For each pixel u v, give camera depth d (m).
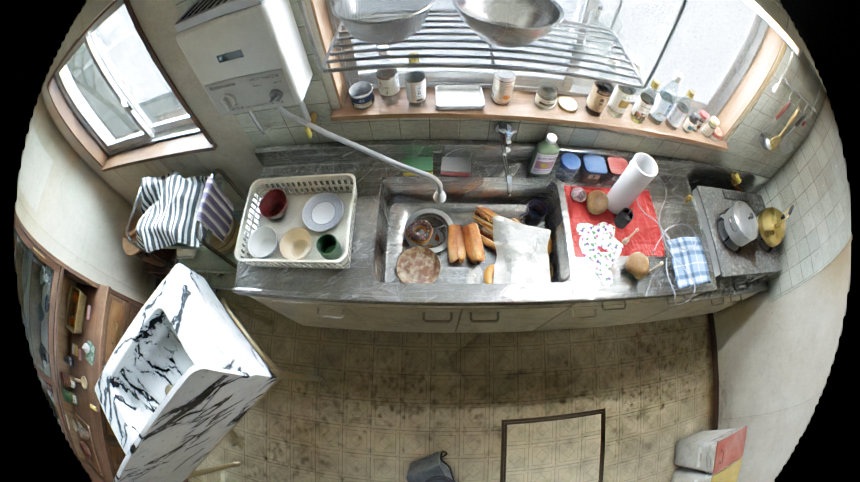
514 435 1.532
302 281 1.072
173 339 1.035
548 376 1.658
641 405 1.542
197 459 0.860
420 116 1.032
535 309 1.197
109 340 1.008
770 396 0.940
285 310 1.350
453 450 1.511
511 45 0.562
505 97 0.996
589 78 0.559
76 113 0.833
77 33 0.211
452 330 1.615
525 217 1.302
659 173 1.226
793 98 0.625
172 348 1.019
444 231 1.386
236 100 0.792
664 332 1.712
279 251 1.112
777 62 0.540
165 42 0.669
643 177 0.932
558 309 1.209
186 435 0.723
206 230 1.192
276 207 1.171
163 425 0.599
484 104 1.005
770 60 0.569
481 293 1.049
